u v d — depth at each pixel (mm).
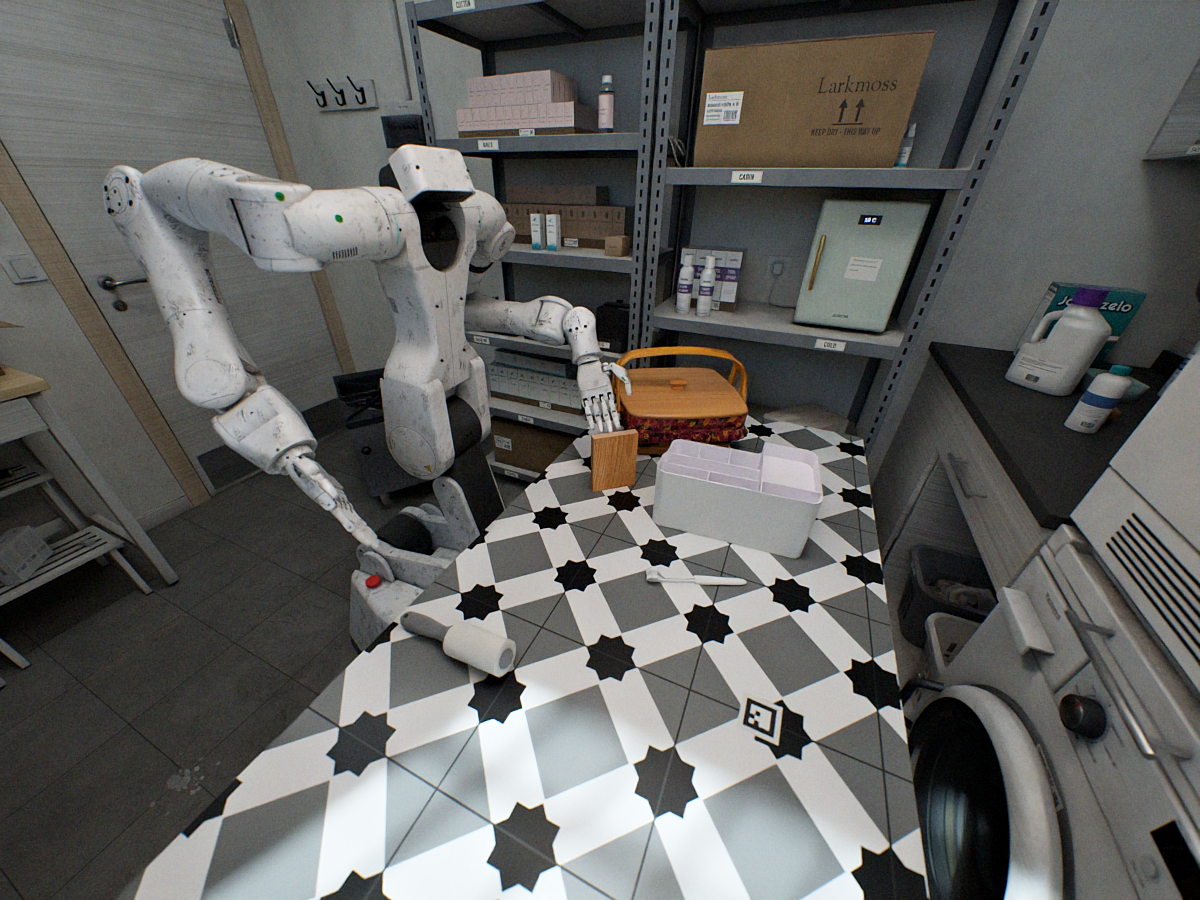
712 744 575
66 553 1493
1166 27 1047
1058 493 776
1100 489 655
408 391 858
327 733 580
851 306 1329
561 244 1752
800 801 522
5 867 987
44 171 1461
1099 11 1076
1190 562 497
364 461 1906
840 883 460
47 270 1512
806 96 1122
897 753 568
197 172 567
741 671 663
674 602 772
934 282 1153
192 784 1134
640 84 1548
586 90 1626
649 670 663
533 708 612
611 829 497
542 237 1635
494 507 1124
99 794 1111
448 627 686
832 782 540
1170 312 1279
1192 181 1145
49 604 1607
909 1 1193
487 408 1049
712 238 1696
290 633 1522
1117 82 1118
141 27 1581
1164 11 1037
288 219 557
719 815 510
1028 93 1190
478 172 1958
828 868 470
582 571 832
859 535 929
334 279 2471
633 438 997
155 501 1959
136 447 1854
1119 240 1252
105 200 627
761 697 630
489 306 1098
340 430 2739
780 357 1808
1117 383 910
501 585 800
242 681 1372
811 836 494
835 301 1340
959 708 785
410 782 534
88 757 1182
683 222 1706
